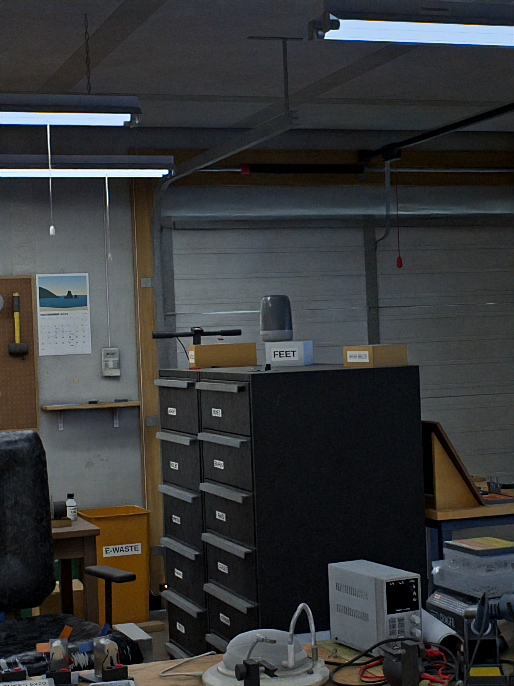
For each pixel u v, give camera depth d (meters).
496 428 8.000
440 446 4.560
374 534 4.374
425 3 3.569
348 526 4.345
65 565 5.790
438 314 7.880
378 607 2.491
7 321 7.110
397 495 4.402
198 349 5.177
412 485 4.419
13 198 7.148
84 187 7.272
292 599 4.281
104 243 7.306
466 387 7.940
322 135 7.723
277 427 4.268
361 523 4.360
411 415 4.420
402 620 2.487
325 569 4.318
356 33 3.593
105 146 7.311
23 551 4.874
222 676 2.343
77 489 7.251
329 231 7.664
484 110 7.278
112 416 7.315
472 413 7.952
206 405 4.690
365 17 3.448
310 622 2.399
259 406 4.249
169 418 5.151
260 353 7.524
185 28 5.074
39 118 4.679
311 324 7.624
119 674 2.409
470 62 5.944
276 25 5.083
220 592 4.540
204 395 4.708
